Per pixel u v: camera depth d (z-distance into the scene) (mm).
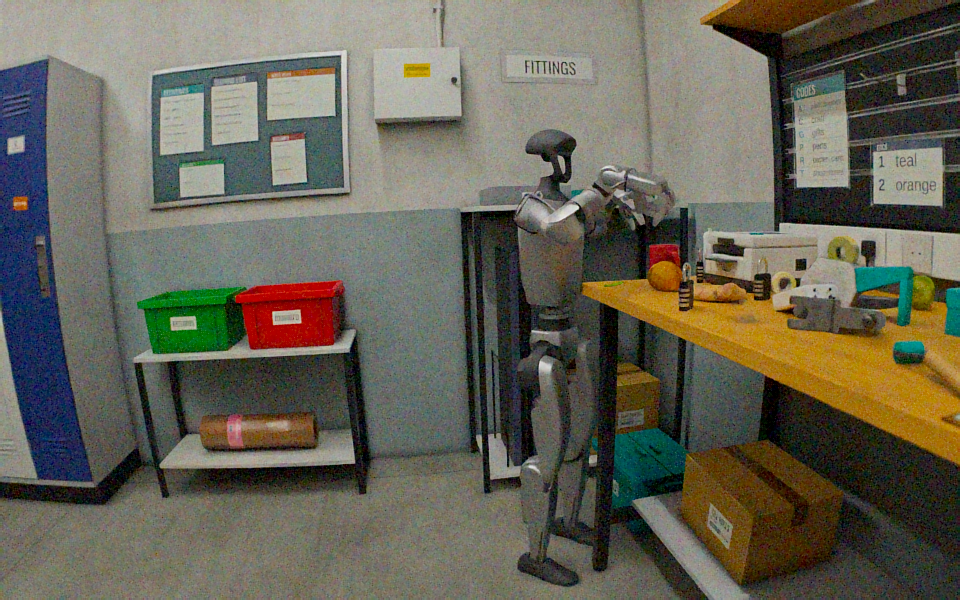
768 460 1298
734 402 1848
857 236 1139
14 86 1495
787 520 1062
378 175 2234
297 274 2237
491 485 2133
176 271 2144
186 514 1828
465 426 2457
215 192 2114
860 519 1188
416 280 2325
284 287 2192
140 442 2215
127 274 2104
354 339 2287
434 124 2240
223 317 1924
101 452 1872
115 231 2067
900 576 1015
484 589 1472
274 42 2072
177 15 1972
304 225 2213
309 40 2096
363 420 2345
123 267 2096
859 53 1078
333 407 2345
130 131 2016
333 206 2222
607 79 2329
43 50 1865
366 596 1435
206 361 2221
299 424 2099
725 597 1048
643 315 1071
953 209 866
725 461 1326
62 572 1344
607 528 1502
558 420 1396
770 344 718
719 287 1092
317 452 2104
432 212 2293
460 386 2425
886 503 1100
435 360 2389
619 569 1526
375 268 2289
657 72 2246
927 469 978
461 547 1699
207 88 2040
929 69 878
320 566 1575
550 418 1401
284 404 2307
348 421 2366
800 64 1291
